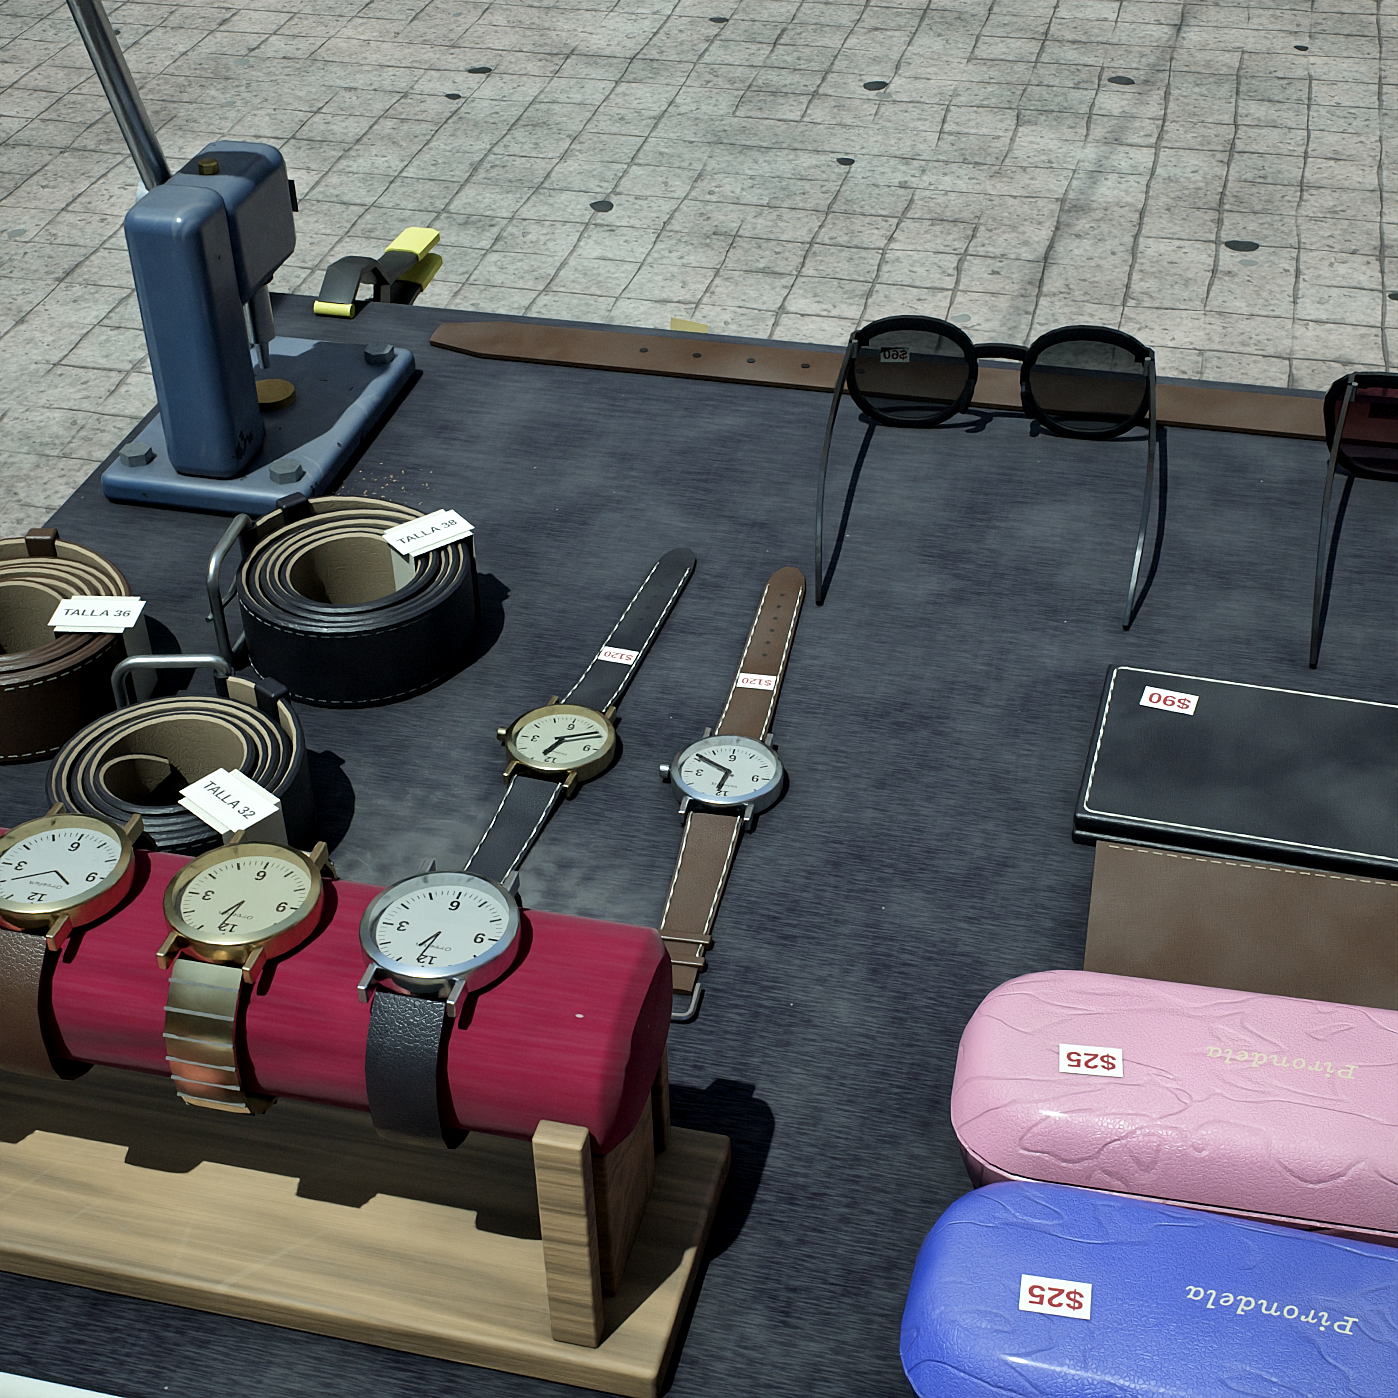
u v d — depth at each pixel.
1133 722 0.724
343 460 0.890
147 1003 0.506
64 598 0.769
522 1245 0.552
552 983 0.497
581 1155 0.484
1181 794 0.693
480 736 0.747
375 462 0.901
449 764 0.734
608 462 0.897
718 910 0.671
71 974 0.510
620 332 0.993
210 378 0.835
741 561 0.833
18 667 0.726
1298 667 0.769
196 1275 0.547
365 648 0.746
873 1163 0.587
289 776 0.673
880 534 0.847
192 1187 0.570
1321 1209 0.532
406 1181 0.570
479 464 0.898
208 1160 0.578
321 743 0.745
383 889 0.529
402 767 0.733
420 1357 0.539
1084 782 0.699
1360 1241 0.507
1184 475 0.878
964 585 0.816
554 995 0.494
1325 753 0.709
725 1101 0.607
